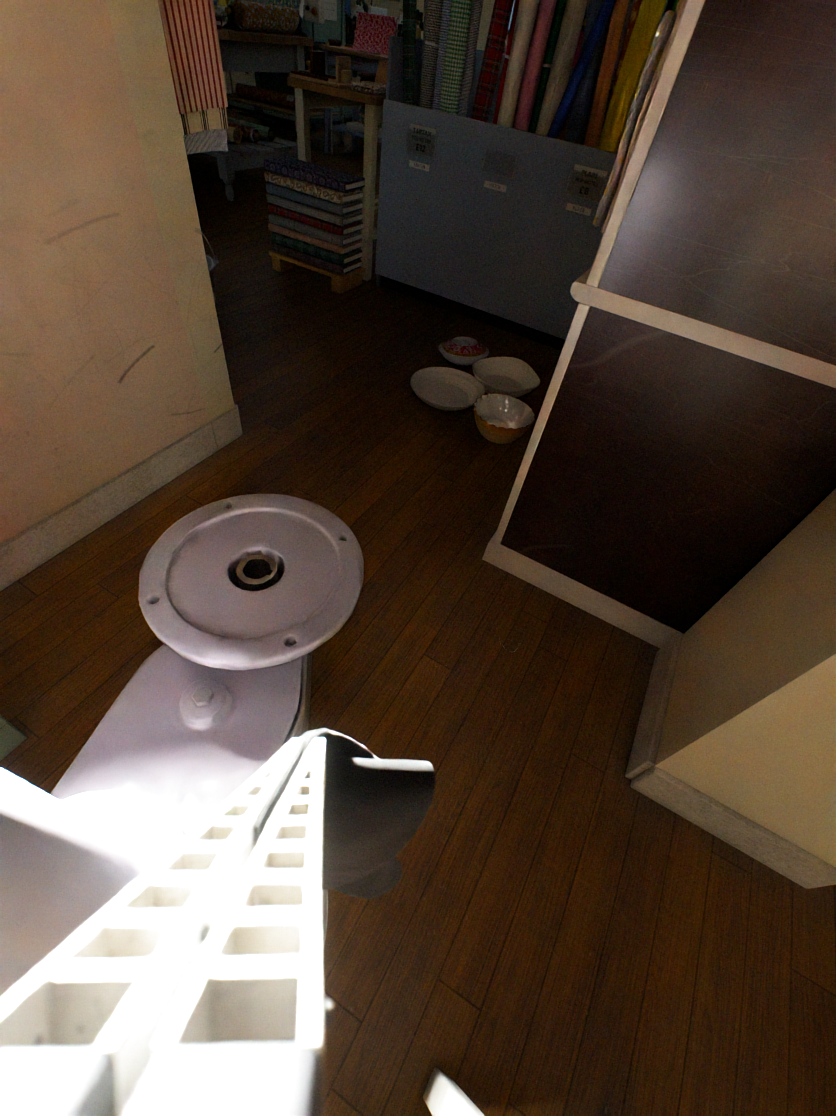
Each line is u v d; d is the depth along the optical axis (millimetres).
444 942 830
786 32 563
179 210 1146
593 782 1041
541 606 1344
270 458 1625
